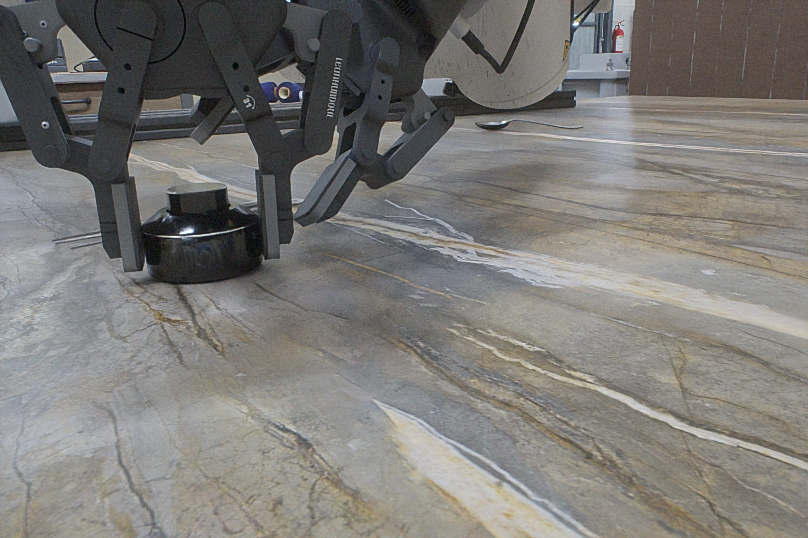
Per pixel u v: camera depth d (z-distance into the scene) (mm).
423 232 340
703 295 236
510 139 738
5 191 509
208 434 157
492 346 200
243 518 127
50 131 242
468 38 387
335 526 124
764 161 526
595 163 546
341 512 128
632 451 144
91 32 238
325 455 147
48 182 546
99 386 183
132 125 250
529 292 246
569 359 190
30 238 356
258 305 242
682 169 502
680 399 165
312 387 178
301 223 321
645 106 1169
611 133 763
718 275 257
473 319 222
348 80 328
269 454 148
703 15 1720
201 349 205
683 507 126
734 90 1649
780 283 246
